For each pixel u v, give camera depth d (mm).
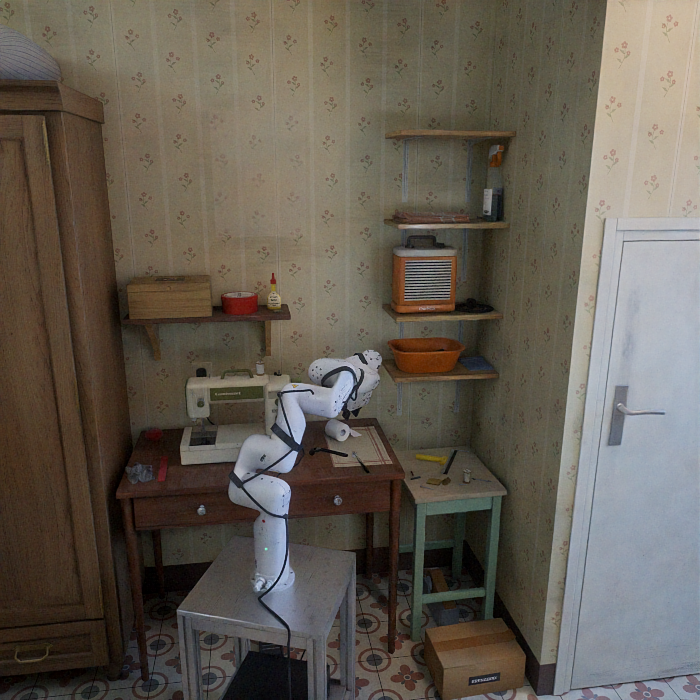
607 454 1969
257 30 2194
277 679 1931
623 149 1714
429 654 2278
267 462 1735
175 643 2428
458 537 2755
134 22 2130
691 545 2117
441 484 2357
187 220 2327
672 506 2061
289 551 1941
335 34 2236
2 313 1821
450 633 2292
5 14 2068
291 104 2275
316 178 2357
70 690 2207
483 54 2330
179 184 2289
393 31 2262
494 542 2384
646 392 1931
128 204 2281
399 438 2697
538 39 1986
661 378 1926
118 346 2331
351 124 2325
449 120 2375
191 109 2229
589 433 1929
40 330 1854
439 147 2396
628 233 1782
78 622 2122
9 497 1970
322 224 2406
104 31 2124
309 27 2217
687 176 1763
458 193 2454
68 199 1784
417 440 2713
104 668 2226
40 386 1893
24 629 2098
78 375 1921
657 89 1685
